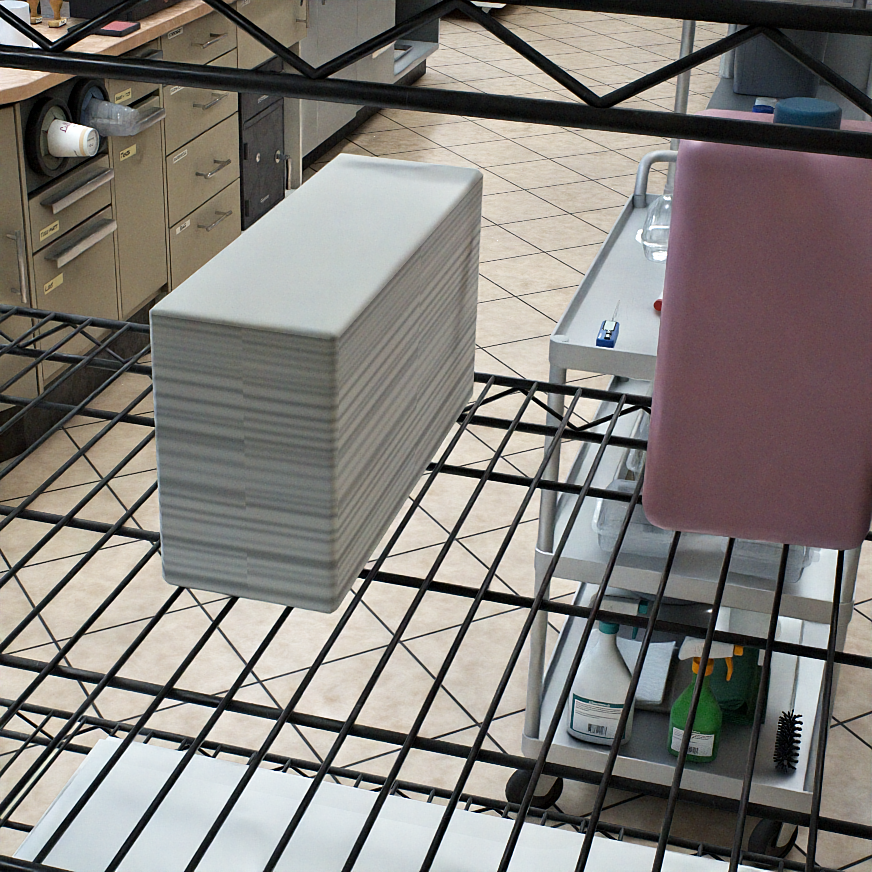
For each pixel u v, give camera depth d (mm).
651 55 7839
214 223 4481
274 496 650
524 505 764
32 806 2645
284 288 651
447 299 778
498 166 6048
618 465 2681
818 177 653
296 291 649
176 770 575
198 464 654
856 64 6447
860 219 657
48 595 677
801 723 2636
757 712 619
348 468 654
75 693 2933
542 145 6329
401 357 709
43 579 3285
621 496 783
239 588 675
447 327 786
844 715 2951
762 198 661
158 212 4202
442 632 3156
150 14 4037
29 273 3583
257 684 2977
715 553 2474
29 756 2763
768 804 2496
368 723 2880
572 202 5679
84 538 3440
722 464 716
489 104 373
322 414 628
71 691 2938
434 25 7222
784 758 2539
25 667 639
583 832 1020
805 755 2588
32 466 3731
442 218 746
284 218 731
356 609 3221
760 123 360
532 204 5642
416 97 378
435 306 756
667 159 2921
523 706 2943
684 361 698
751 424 705
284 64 5147
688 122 363
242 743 2816
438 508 3613
